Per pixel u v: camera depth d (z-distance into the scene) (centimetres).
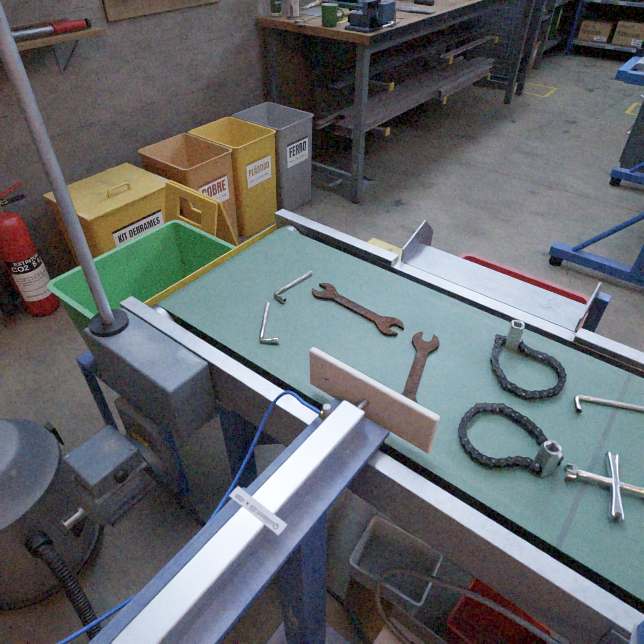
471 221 282.3
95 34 188.2
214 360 85.9
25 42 172.8
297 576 75.9
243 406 86.8
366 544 140.5
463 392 82.1
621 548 62.8
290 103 319.5
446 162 342.7
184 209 200.1
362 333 93.0
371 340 91.5
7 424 118.8
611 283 238.3
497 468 71.4
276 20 261.9
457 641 120.7
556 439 75.2
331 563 139.5
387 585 125.7
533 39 422.4
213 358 86.3
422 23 265.6
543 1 404.3
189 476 160.1
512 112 418.9
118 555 141.1
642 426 77.0
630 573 60.5
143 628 49.3
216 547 55.3
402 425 71.3
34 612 130.0
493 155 351.7
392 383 83.6
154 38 230.2
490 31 448.6
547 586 59.5
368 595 133.2
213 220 180.0
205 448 168.1
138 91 234.5
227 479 159.3
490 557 63.8
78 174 227.8
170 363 85.7
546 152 355.8
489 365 86.8
